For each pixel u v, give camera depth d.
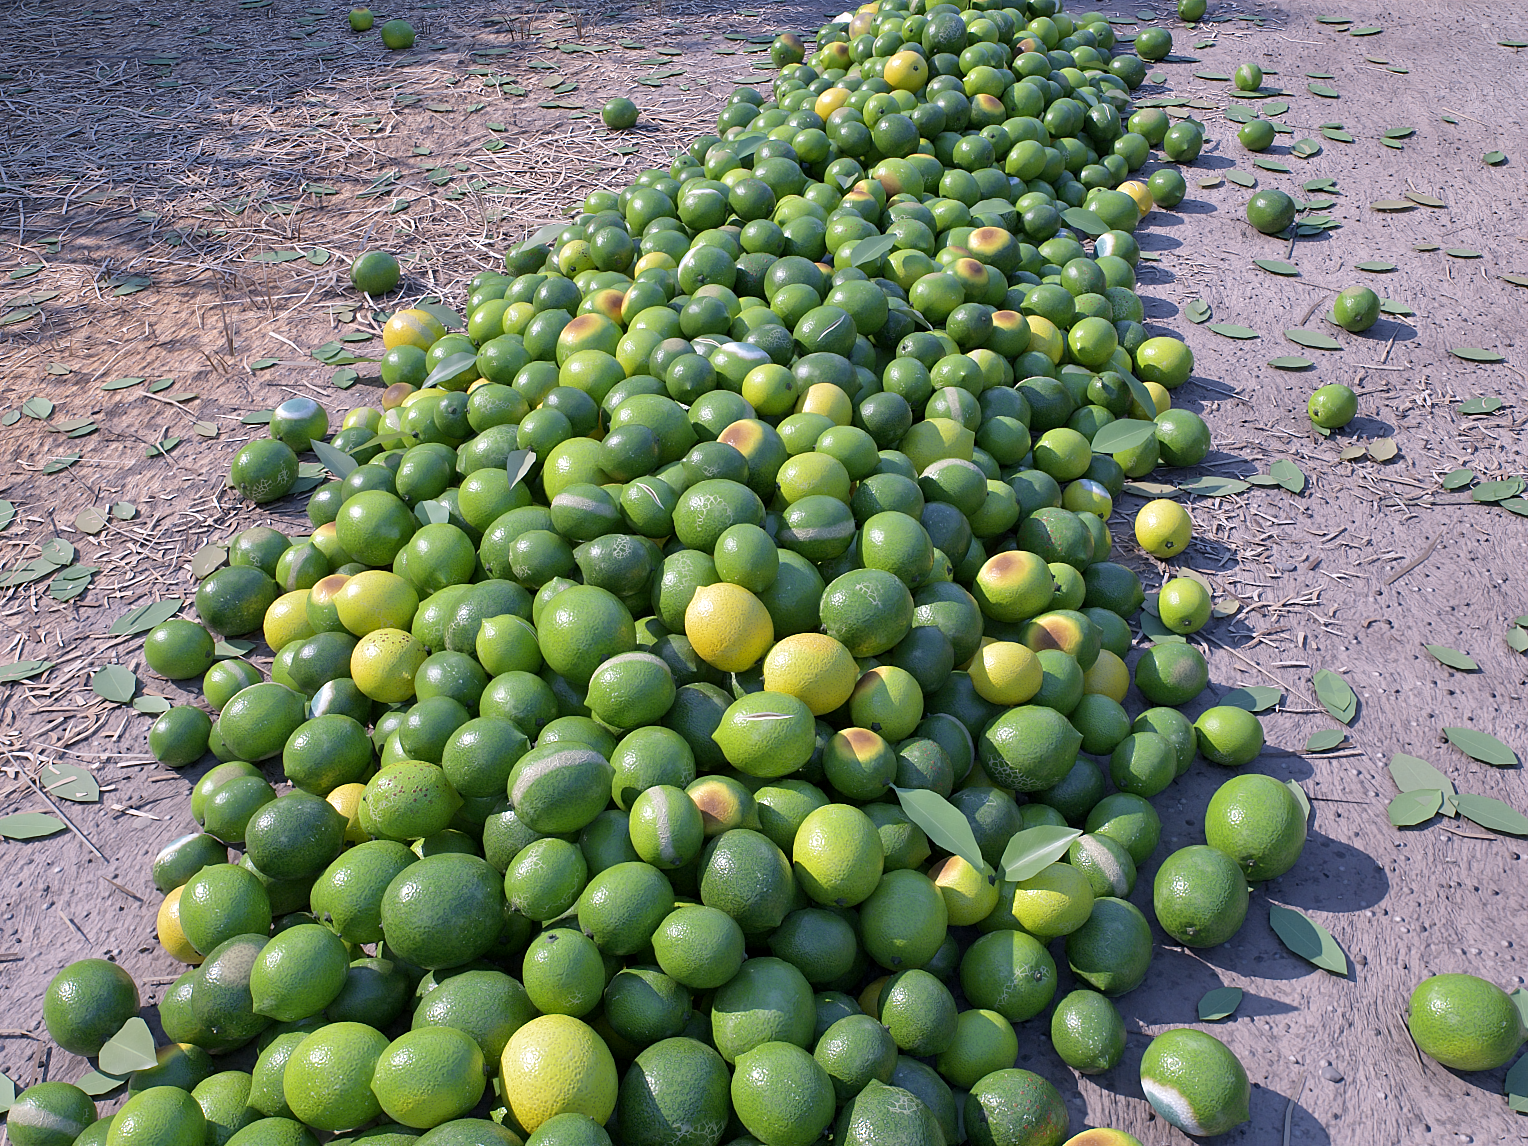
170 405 1.913
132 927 1.179
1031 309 1.826
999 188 2.191
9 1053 1.083
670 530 1.288
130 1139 0.898
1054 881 1.051
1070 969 1.107
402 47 3.265
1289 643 1.423
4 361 2.038
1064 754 1.157
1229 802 1.155
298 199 2.520
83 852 1.249
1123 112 2.744
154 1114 0.908
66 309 2.176
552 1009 0.924
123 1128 0.903
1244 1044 1.048
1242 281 2.108
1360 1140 0.983
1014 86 2.416
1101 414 1.697
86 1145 0.947
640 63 3.108
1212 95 2.806
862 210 1.985
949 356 1.601
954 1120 0.958
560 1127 0.820
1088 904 1.053
